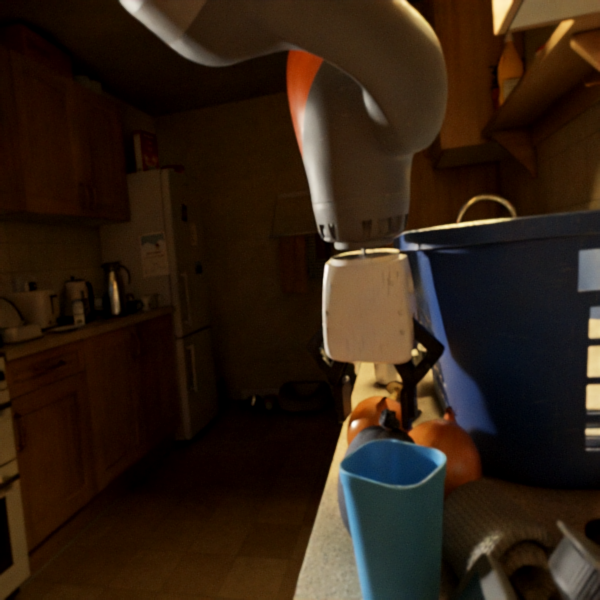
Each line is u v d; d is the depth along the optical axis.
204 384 3.606
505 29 0.824
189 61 3.220
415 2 2.738
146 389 2.892
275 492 2.564
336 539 0.418
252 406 4.103
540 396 0.444
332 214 0.457
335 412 3.751
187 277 3.284
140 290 3.331
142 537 2.257
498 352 0.450
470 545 0.322
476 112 1.794
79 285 2.781
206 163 4.235
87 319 2.654
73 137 2.727
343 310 0.497
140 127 4.076
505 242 0.405
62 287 3.016
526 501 0.448
